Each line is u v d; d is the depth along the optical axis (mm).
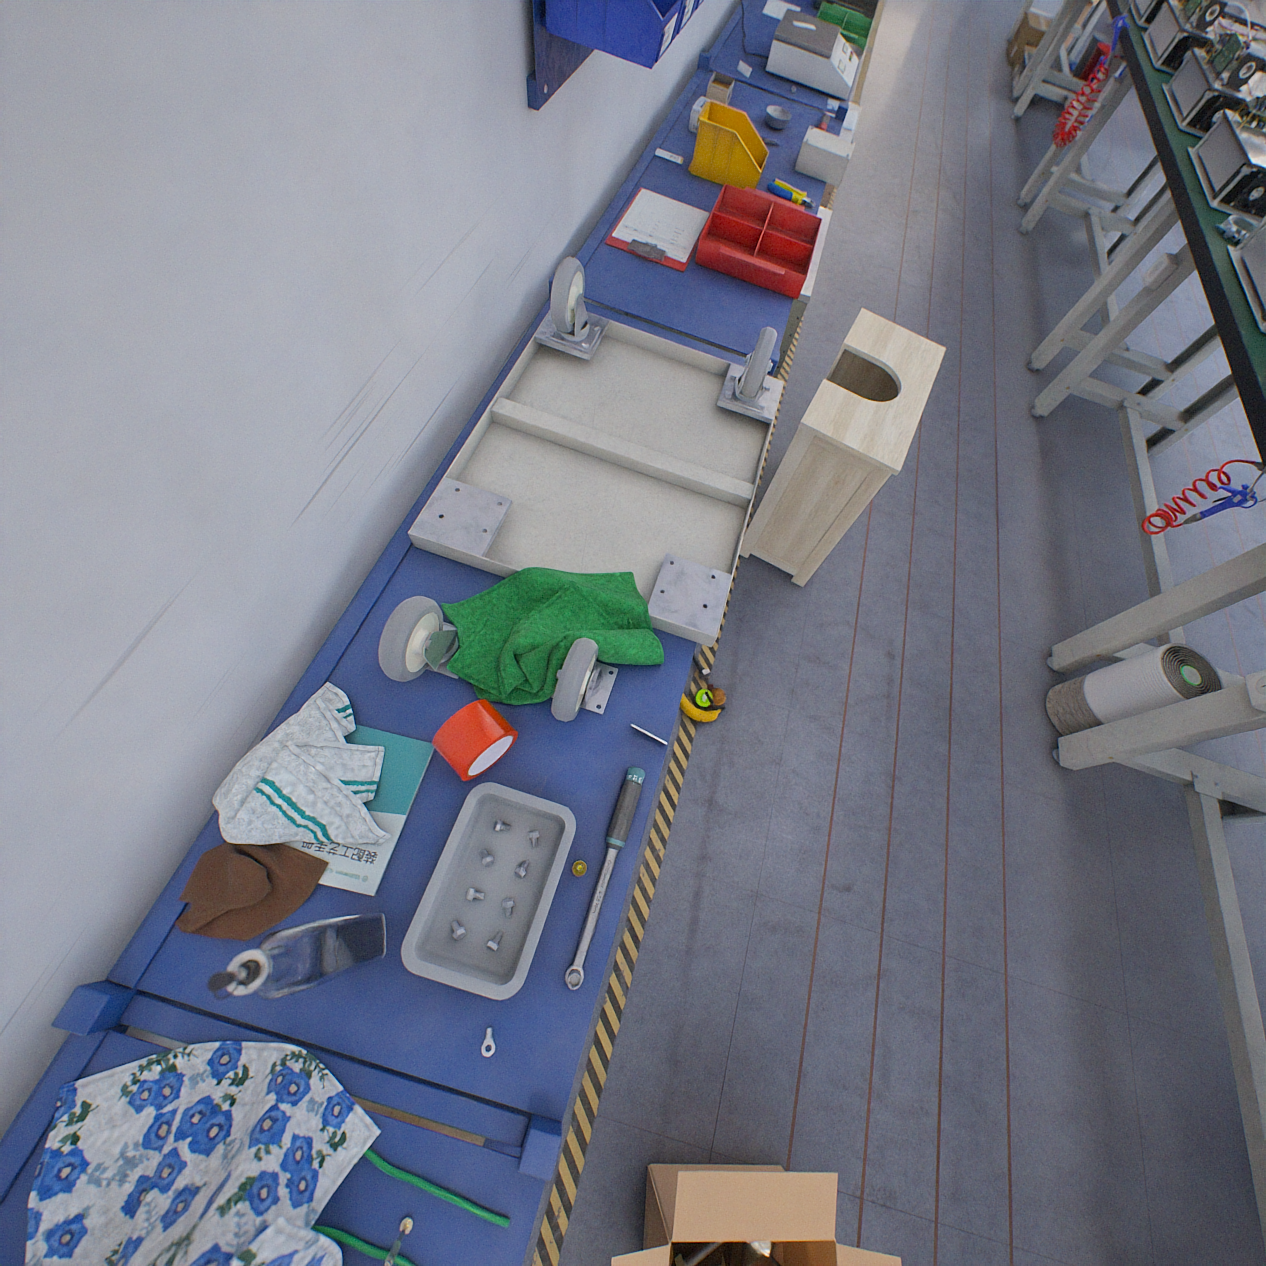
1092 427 2538
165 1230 483
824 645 1775
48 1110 547
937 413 2390
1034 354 2634
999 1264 1173
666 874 1397
